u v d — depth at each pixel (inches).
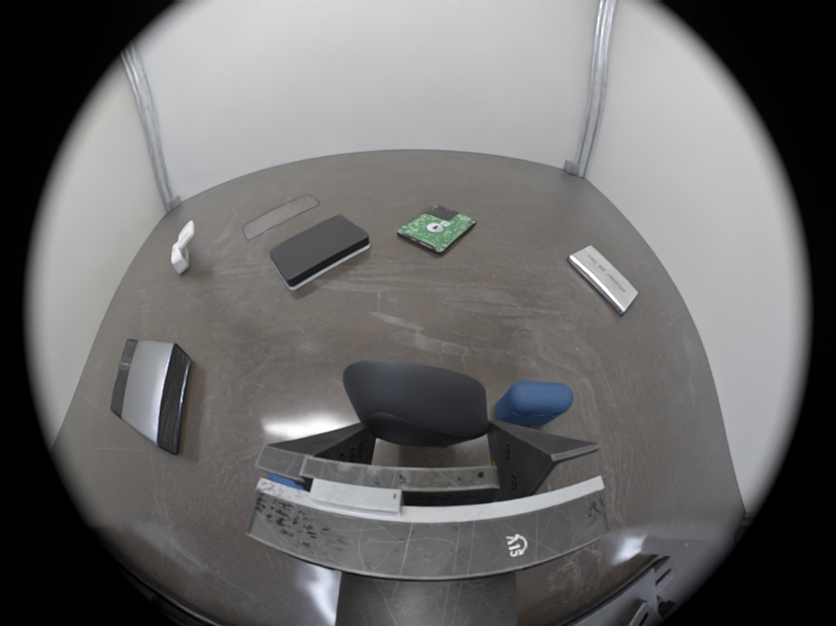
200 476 5.42
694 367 8.65
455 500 2.22
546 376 9.06
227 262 12.50
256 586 2.79
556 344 9.94
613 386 8.63
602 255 14.18
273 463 2.40
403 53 14.22
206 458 6.04
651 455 6.20
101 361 6.30
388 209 15.46
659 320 10.99
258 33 7.16
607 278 12.03
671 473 5.08
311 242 12.28
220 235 14.36
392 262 12.46
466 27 11.07
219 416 7.29
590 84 13.88
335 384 8.68
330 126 20.16
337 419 7.92
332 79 15.69
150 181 13.78
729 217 4.88
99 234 6.80
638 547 3.14
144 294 10.86
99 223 6.42
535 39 10.83
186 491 4.63
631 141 13.99
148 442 5.14
